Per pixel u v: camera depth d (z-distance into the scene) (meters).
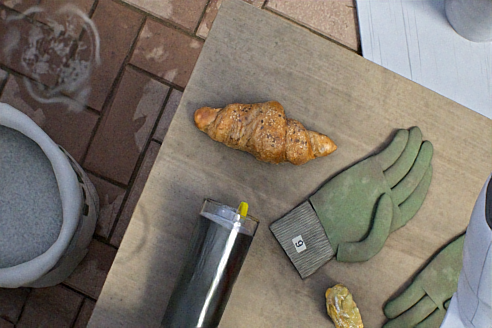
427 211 1.141
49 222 1.715
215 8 2.041
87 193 1.796
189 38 2.034
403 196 1.132
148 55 2.028
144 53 2.028
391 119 1.151
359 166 1.138
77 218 1.629
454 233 1.139
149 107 2.017
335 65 1.157
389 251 1.135
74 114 2.010
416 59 2.025
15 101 2.011
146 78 2.024
